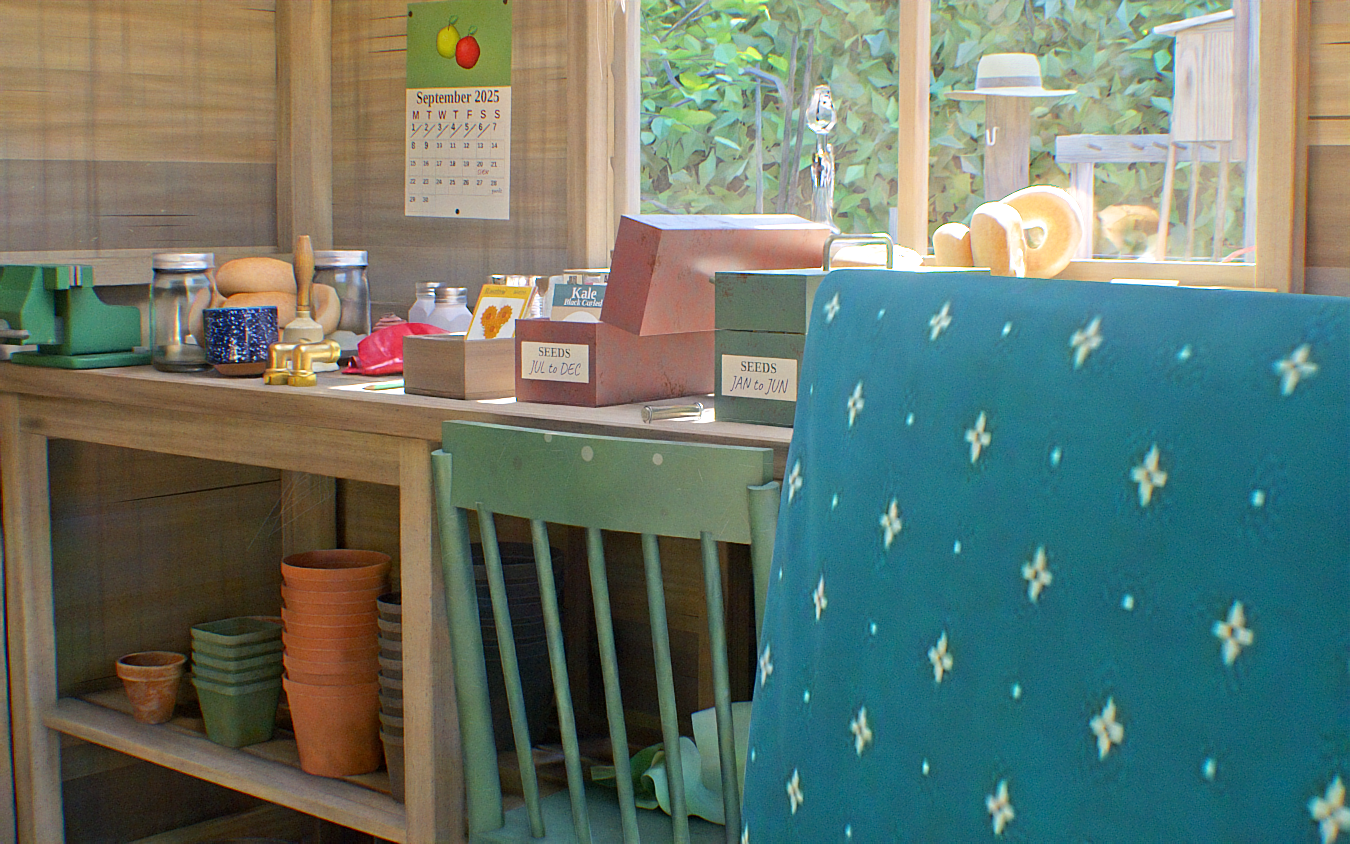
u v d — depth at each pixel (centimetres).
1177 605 82.4
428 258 270.6
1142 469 85.8
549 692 233.3
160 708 240.2
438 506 174.1
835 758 107.8
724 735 160.1
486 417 181.6
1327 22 184.6
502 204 260.1
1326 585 74.9
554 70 252.2
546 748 232.0
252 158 276.0
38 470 242.9
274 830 278.4
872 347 111.1
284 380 207.5
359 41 276.6
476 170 262.9
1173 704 81.9
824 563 111.6
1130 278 202.6
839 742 107.6
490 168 261.1
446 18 264.4
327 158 281.8
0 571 244.7
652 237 177.6
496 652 226.6
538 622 228.5
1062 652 89.4
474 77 261.7
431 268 270.4
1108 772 85.3
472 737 178.1
